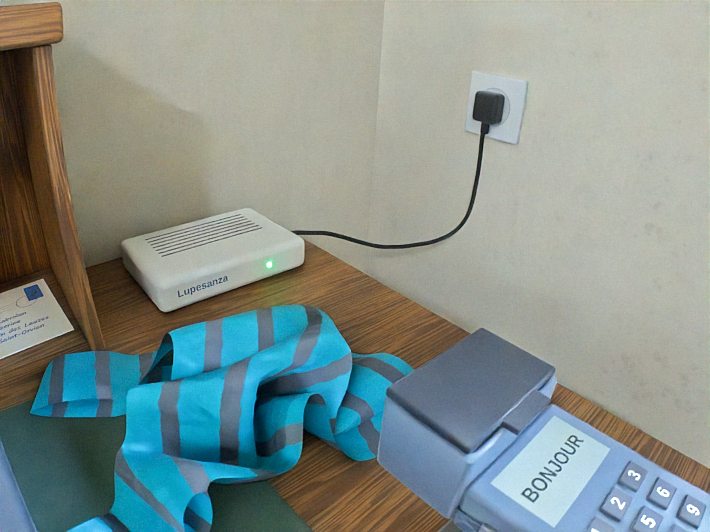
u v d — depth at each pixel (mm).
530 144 573
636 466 189
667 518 164
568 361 615
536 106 550
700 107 403
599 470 191
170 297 418
